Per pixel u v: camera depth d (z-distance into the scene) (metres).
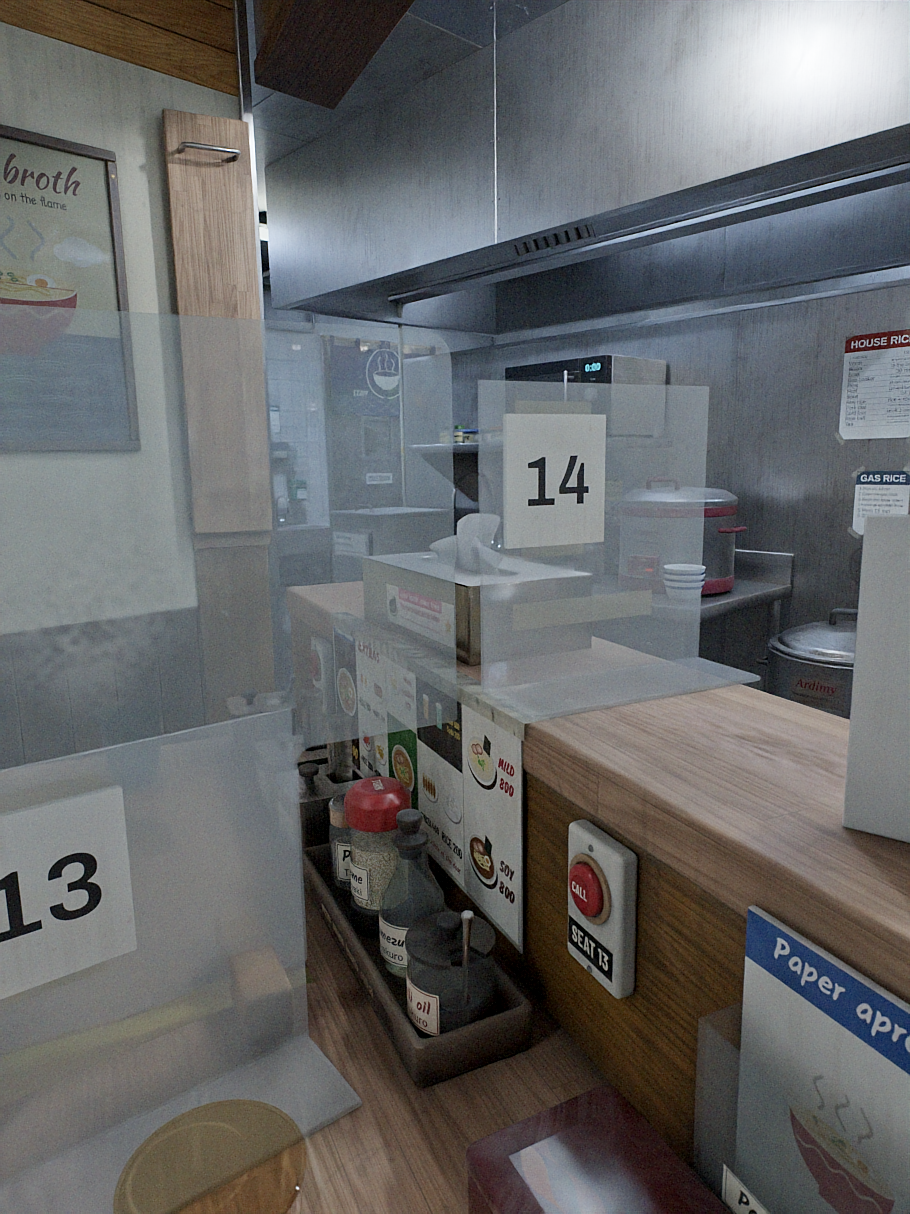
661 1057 0.434
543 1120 0.377
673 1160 0.354
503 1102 0.471
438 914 0.544
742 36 1.842
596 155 2.166
